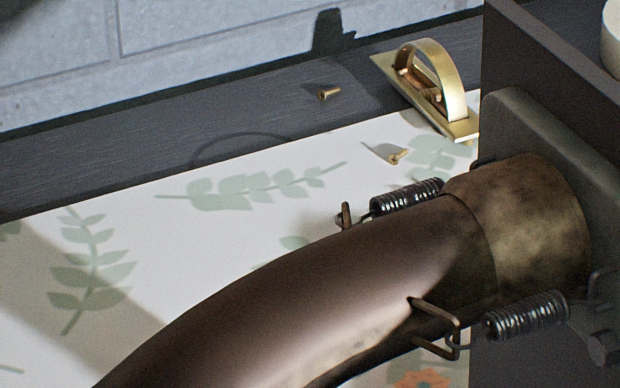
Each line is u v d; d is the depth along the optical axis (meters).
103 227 0.919
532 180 0.542
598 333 0.546
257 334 0.508
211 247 0.903
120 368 0.511
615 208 0.525
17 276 0.886
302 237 0.909
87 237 0.912
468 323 0.541
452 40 1.078
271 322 0.510
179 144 0.988
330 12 1.073
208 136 0.994
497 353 0.645
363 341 0.520
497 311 0.522
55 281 0.882
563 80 0.552
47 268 0.891
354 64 1.057
